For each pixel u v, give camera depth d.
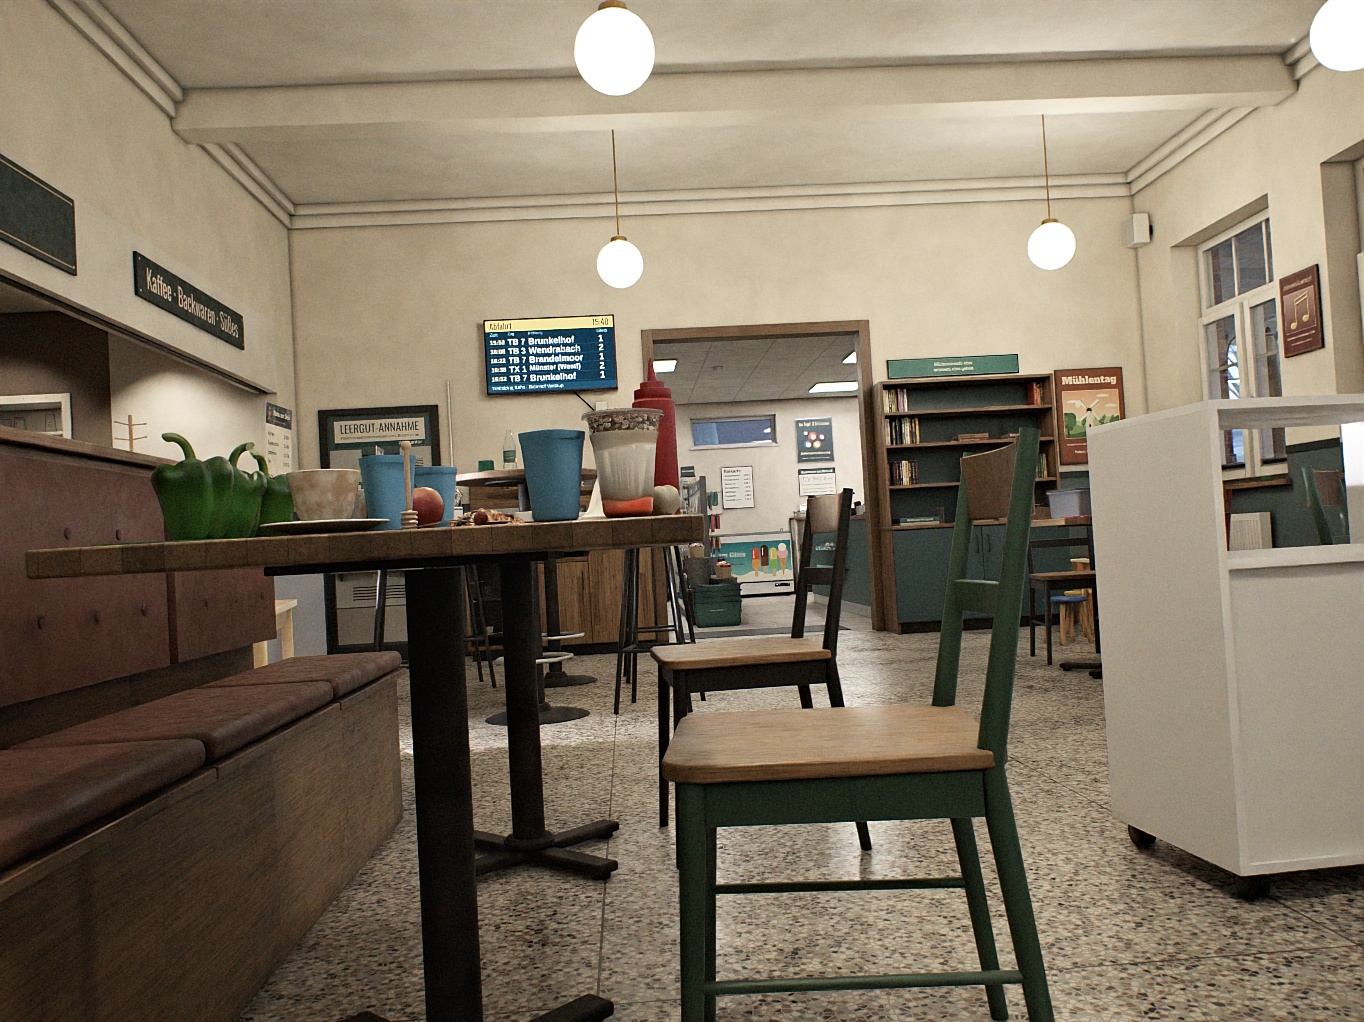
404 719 4.925
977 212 8.284
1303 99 6.253
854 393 14.824
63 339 7.472
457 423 8.025
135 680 2.284
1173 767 2.154
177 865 1.540
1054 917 1.970
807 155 7.516
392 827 2.876
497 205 8.016
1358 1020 1.507
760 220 8.193
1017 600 1.240
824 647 2.477
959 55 6.073
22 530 1.770
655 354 10.998
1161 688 2.181
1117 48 6.098
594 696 5.346
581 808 3.016
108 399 7.476
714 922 1.610
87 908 1.285
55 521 1.870
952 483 7.905
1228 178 7.051
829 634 2.473
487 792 3.291
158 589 2.261
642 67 3.687
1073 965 1.750
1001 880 1.239
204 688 2.333
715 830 1.608
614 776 3.420
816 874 2.302
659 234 8.149
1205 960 1.741
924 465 8.186
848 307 8.208
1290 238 6.442
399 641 7.953
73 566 1.104
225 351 6.585
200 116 5.956
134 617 2.151
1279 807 1.985
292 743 2.082
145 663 2.201
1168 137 7.562
